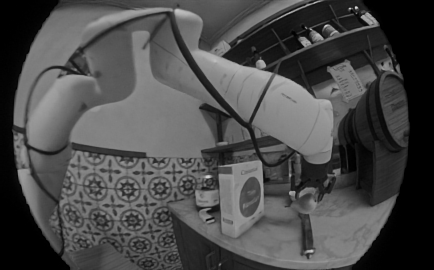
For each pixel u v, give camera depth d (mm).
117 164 451
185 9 872
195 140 852
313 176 171
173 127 754
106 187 366
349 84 263
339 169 298
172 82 164
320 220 159
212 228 306
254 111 119
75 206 179
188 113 872
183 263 388
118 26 57
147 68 702
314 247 77
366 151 146
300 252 88
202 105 928
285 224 234
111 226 286
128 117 556
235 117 115
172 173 660
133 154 521
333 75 345
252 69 132
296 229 183
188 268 336
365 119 126
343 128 312
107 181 382
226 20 1081
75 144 287
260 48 720
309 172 181
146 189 519
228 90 143
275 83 107
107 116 463
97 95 121
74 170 253
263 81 113
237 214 262
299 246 109
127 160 497
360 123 163
